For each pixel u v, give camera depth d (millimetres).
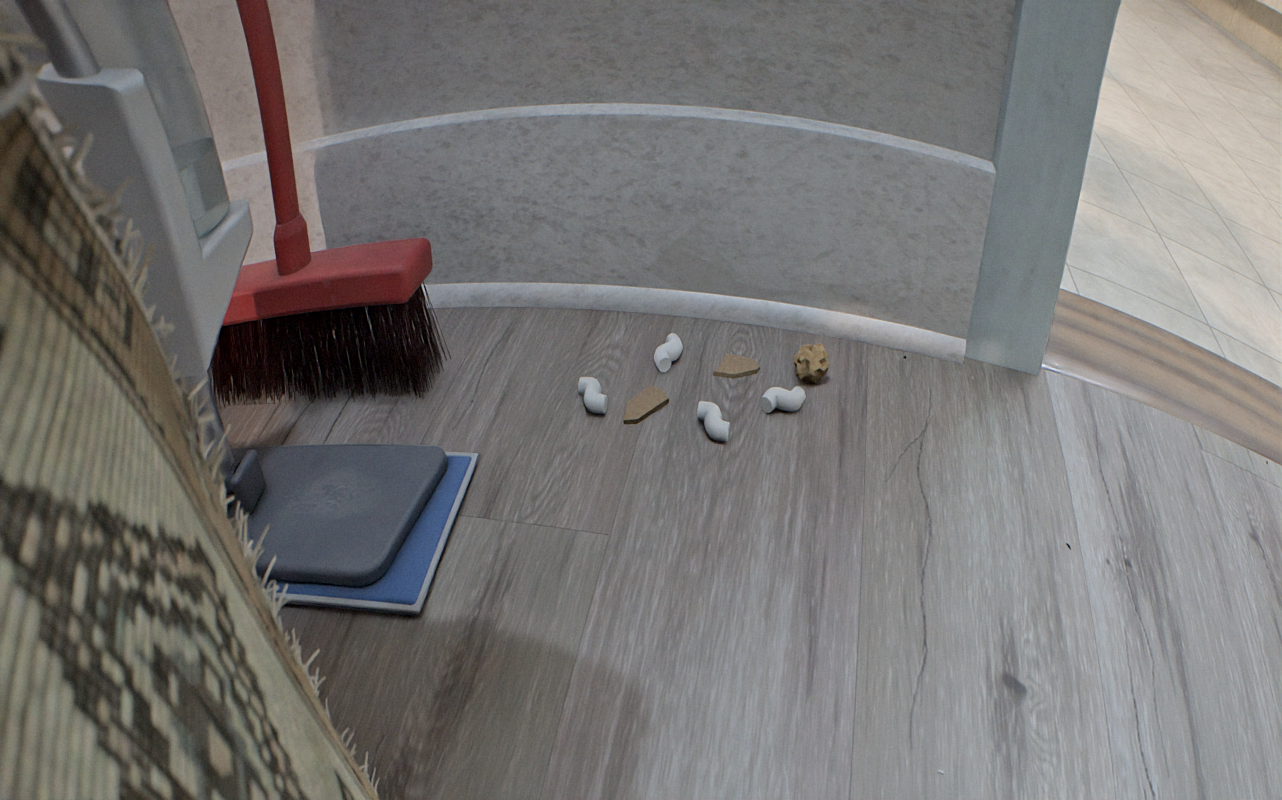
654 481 606
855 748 500
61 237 161
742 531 583
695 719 506
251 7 432
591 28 550
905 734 506
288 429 644
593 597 550
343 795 283
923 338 696
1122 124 1248
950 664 534
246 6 430
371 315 614
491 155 620
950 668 532
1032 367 703
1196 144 1294
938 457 634
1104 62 476
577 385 662
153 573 162
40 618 111
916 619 551
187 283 408
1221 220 1062
